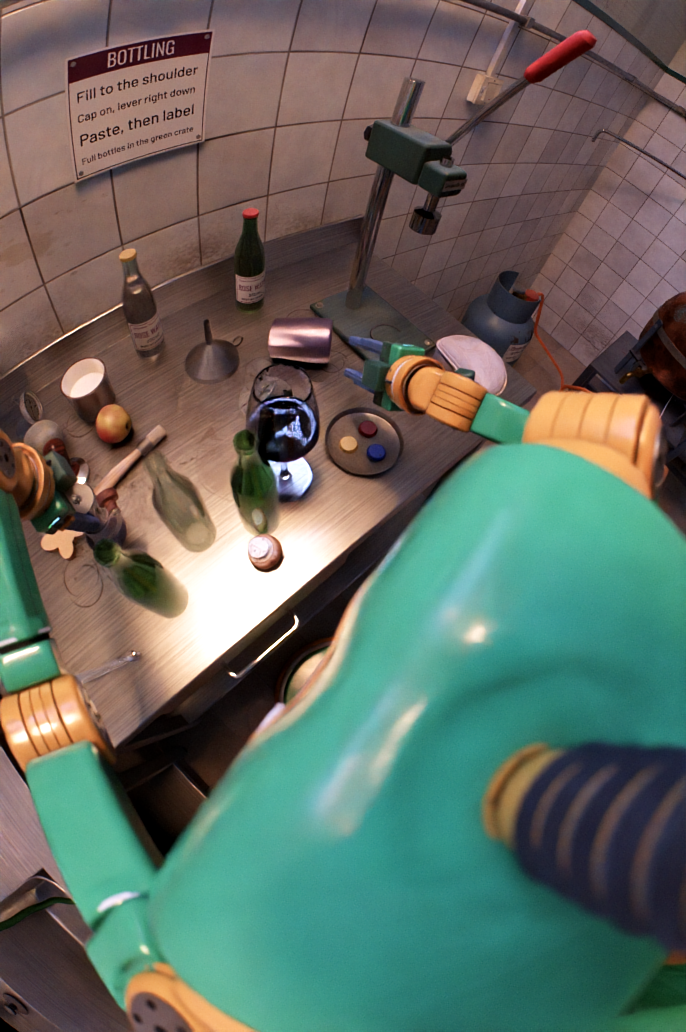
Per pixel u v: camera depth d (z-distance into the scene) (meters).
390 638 0.116
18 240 0.318
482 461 0.169
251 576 0.531
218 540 0.537
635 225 1.741
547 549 0.131
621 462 0.189
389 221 1.009
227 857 0.067
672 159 1.416
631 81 1.040
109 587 0.443
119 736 0.355
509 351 1.692
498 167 1.126
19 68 0.128
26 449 0.245
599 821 0.058
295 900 0.060
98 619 0.417
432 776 0.093
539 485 0.148
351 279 0.757
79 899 0.059
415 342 0.828
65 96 0.218
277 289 0.798
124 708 0.377
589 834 0.057
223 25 0.299
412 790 0.089
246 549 0.546
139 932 0.056
